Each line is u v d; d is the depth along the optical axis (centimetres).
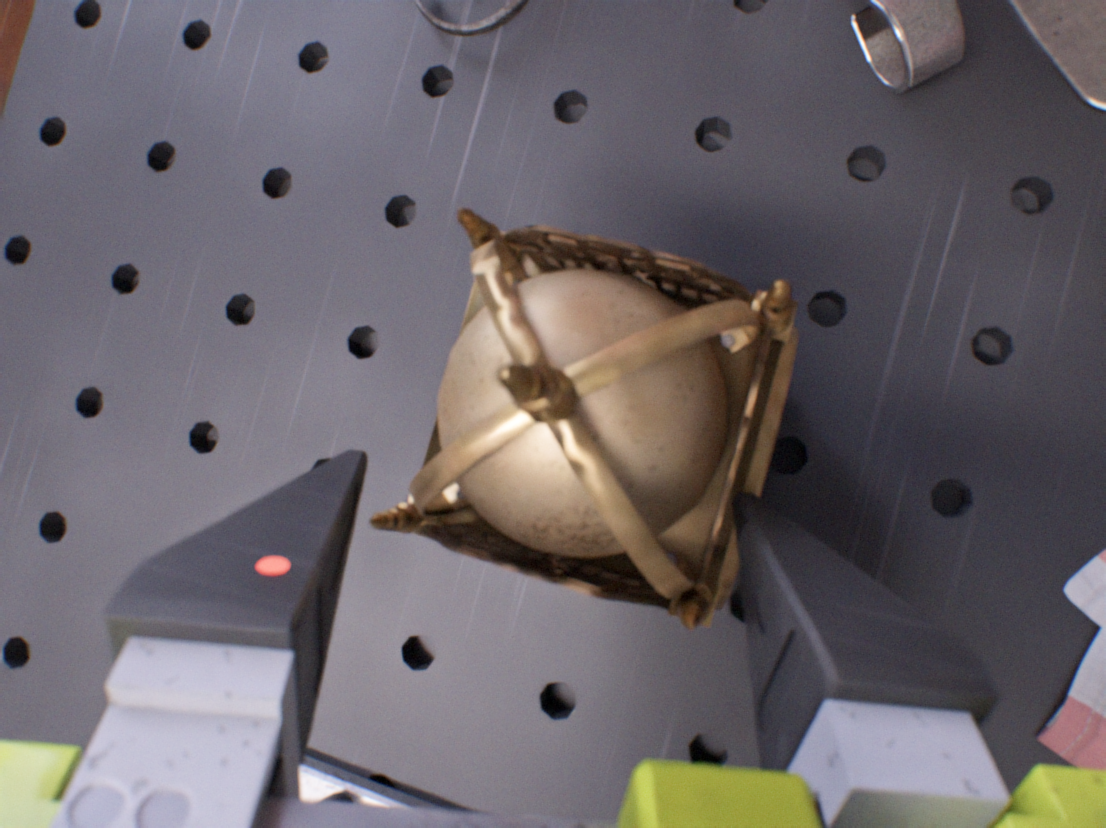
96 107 34.4
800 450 29.2
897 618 14.2
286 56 32.9
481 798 29.2
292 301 32.0
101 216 33.9
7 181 34.9
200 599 12.1
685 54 29.9
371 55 32.2
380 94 32.0
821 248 28.5
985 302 27.4
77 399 33.6
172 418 32.6
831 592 14.7
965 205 27.7
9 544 33.5
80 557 32.9
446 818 11.2
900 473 27.4
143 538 32.4
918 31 25.4
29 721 32.7
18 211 34.7
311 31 32.8
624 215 29.9
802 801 10.6
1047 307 27.0
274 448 31.7
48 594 33.0
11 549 33.5
